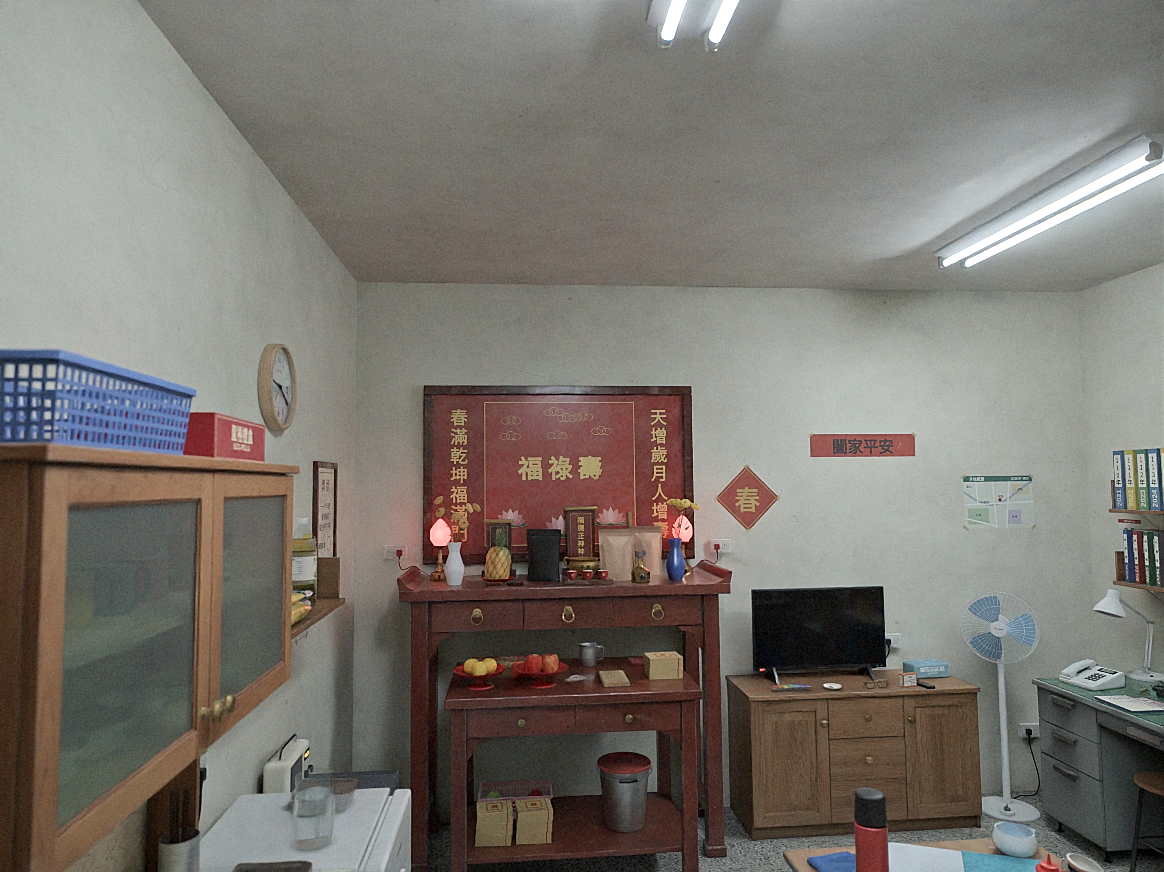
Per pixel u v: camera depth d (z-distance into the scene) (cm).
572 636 402.7
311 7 172.6
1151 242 351.6
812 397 424.3
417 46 188.4
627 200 292.3
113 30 159.6
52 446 83.6
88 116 150.1
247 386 238.5
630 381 415.0
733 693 396.5
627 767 331.8
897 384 429.6
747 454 418.5
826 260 374.6
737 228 325.9
